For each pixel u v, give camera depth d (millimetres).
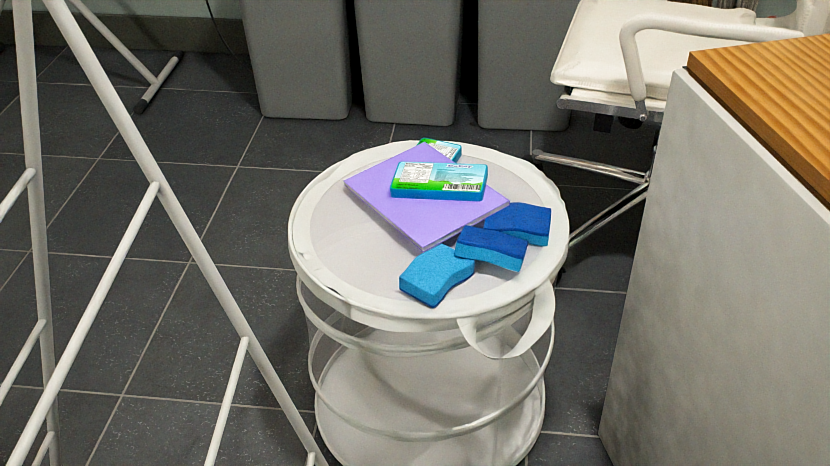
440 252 1194
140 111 2429
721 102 964
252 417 1557
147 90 2497
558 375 1629
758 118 904
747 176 907
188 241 880
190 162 2234
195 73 2631
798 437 890
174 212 856
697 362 1090
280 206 2074
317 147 2285
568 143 2286
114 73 2638
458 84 2392
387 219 1268
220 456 1489
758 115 903
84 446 1509
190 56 2725
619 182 2138
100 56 2732
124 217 2046
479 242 1173
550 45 2154
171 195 847
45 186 2154
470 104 2459
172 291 1833
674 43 1645
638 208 2050
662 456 1247
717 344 1030
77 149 2291
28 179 842
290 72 2299
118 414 1566
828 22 1381
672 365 1164
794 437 897
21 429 1541
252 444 1509
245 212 2056
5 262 1917
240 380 1628
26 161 849
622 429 1390
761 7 2446
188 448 1503
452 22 2142
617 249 1928
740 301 962
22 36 755
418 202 1286
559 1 2071
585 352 1676
